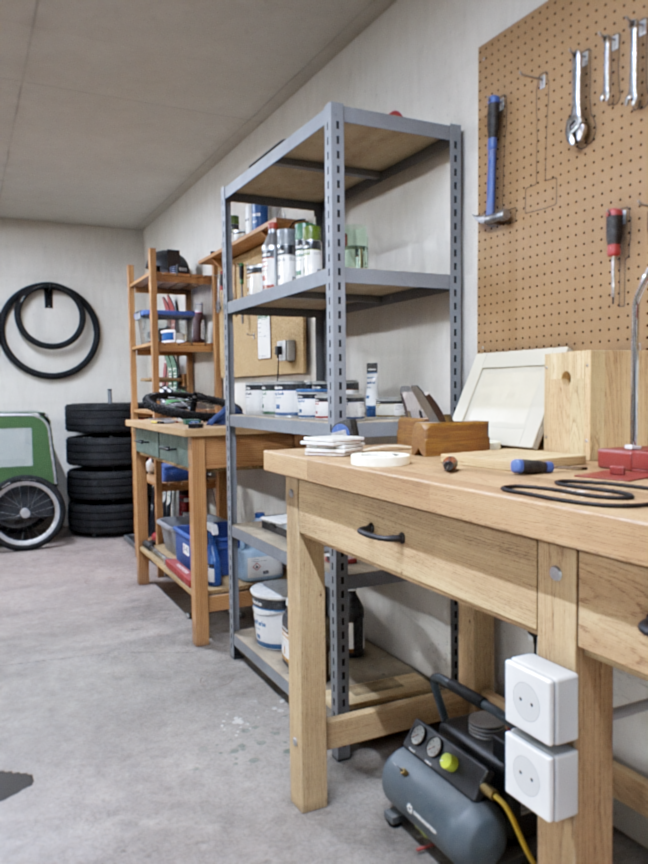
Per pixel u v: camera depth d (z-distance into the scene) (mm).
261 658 2519
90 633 3099
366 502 1422
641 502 926
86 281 5558
